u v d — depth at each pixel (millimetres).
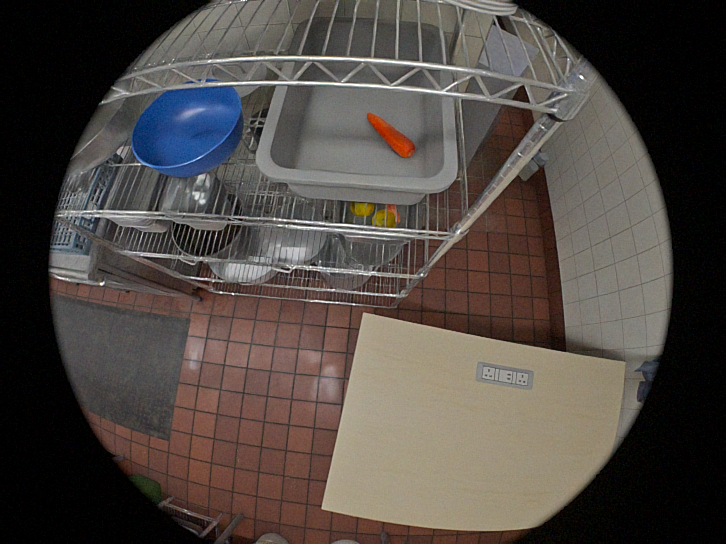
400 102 664
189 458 1552
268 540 1330
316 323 1797
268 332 1779
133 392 1643
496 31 1432
